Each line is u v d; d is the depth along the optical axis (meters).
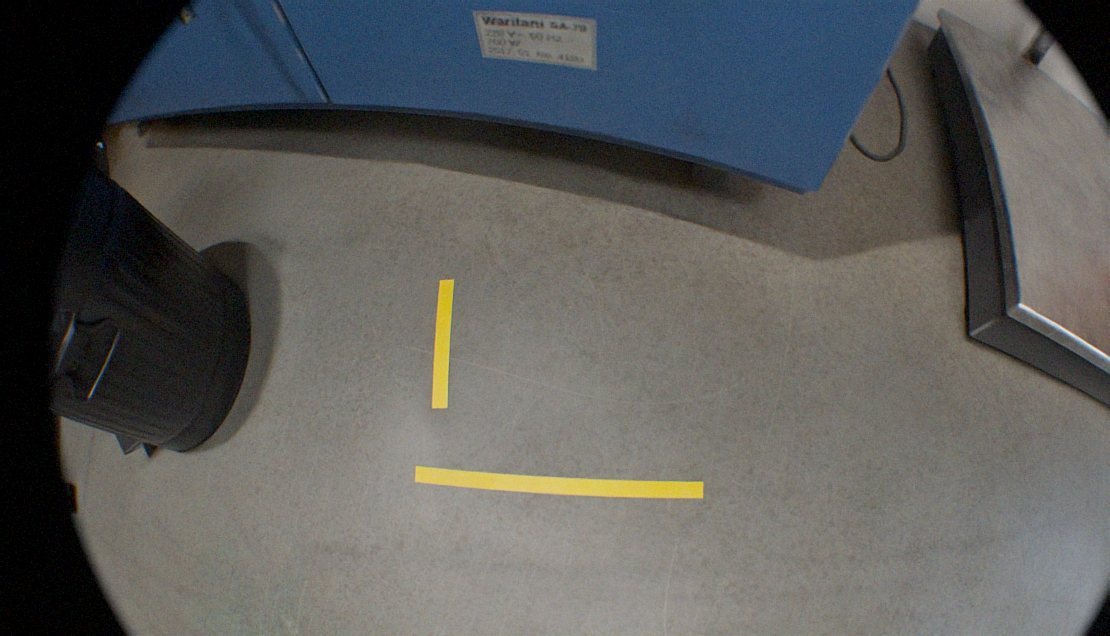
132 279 0.224
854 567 0.336
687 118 0.267
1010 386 0.379
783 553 0.341
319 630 0.316
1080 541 0.323
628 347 0.389
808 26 0.176
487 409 0.375
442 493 0.355
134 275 0.226
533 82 0.270
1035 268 0.296
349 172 0.446
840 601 0.328
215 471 0.353
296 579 0.329
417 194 0.434
